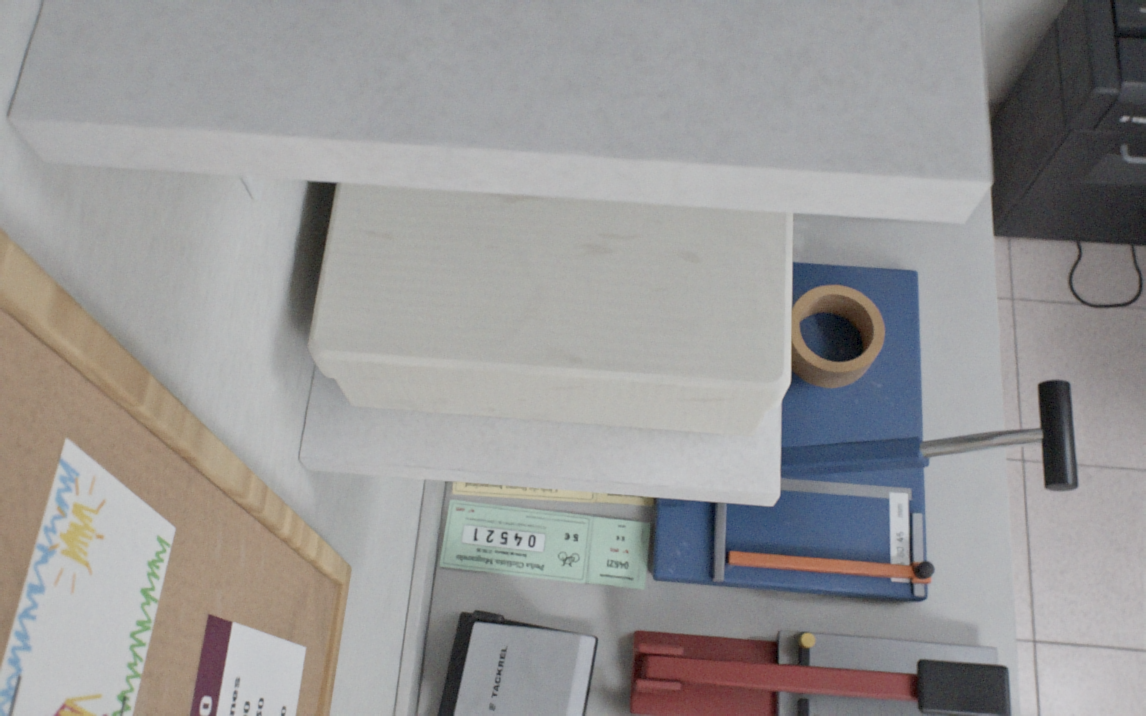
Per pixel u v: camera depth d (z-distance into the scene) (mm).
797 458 1052
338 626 730
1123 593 2025
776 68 328
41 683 350
